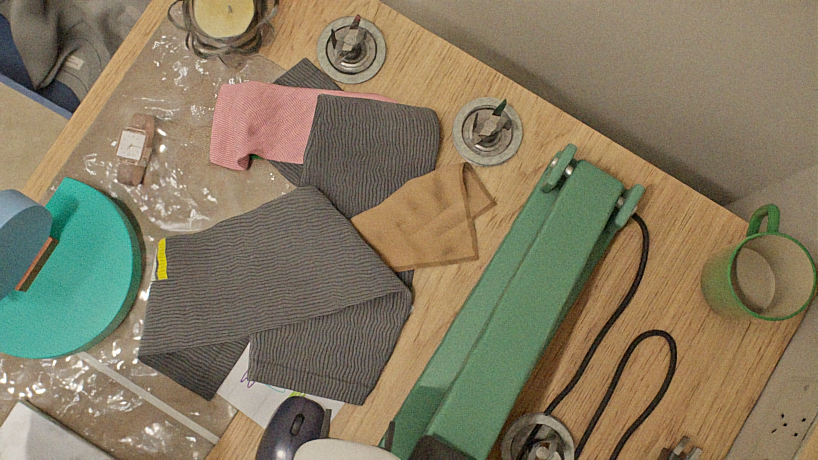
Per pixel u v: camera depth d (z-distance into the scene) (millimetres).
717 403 950
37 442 924
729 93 1180
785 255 916
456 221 968
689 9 1050
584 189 868
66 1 1752
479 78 992
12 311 920
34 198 970
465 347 899
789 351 953
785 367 940
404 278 960
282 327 946
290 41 995
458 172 962
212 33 959
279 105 973
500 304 791
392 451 886
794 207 1207
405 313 950
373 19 999
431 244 964
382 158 960
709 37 1081
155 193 971
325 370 943
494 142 982
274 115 969
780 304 926
